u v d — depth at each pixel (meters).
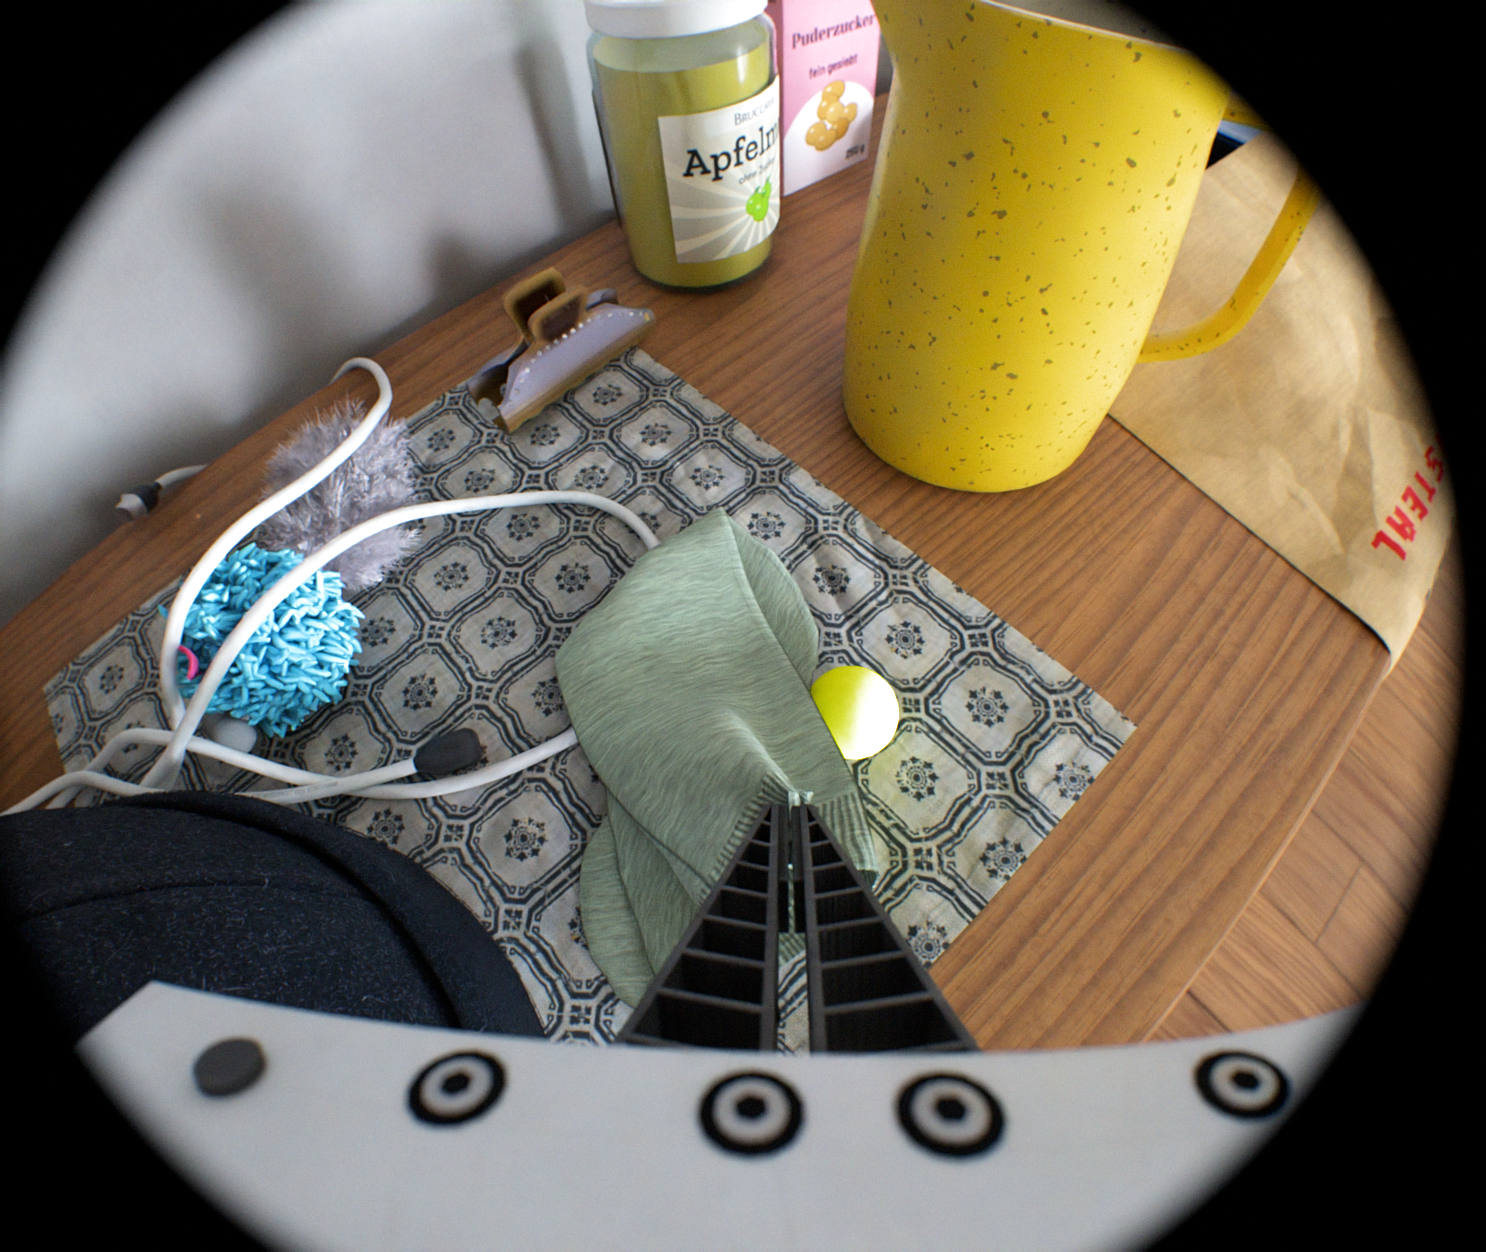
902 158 0.179
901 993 0.095
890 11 0.153
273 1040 0.053
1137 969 0.180
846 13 0.304
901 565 0.250
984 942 0.189
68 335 0.248
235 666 0.206
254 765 0.210
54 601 0.284
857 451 0.279
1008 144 0.152
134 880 0.122
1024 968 0.184
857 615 0.242
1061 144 0.146
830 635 0.239
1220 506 0.252
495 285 0.387
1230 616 0.229
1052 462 0.244
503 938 0.200
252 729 0.219
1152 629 0.230
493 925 0.202
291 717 0.224
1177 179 0.152
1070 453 0.245
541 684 0.239
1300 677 0.216
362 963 0.140
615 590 0.236
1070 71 0.129
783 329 0.319
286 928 0.133
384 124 0.285
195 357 0.299
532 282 0.273
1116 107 0.133
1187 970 0.178
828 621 0.242
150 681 0.255
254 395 0.333
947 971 0.186
